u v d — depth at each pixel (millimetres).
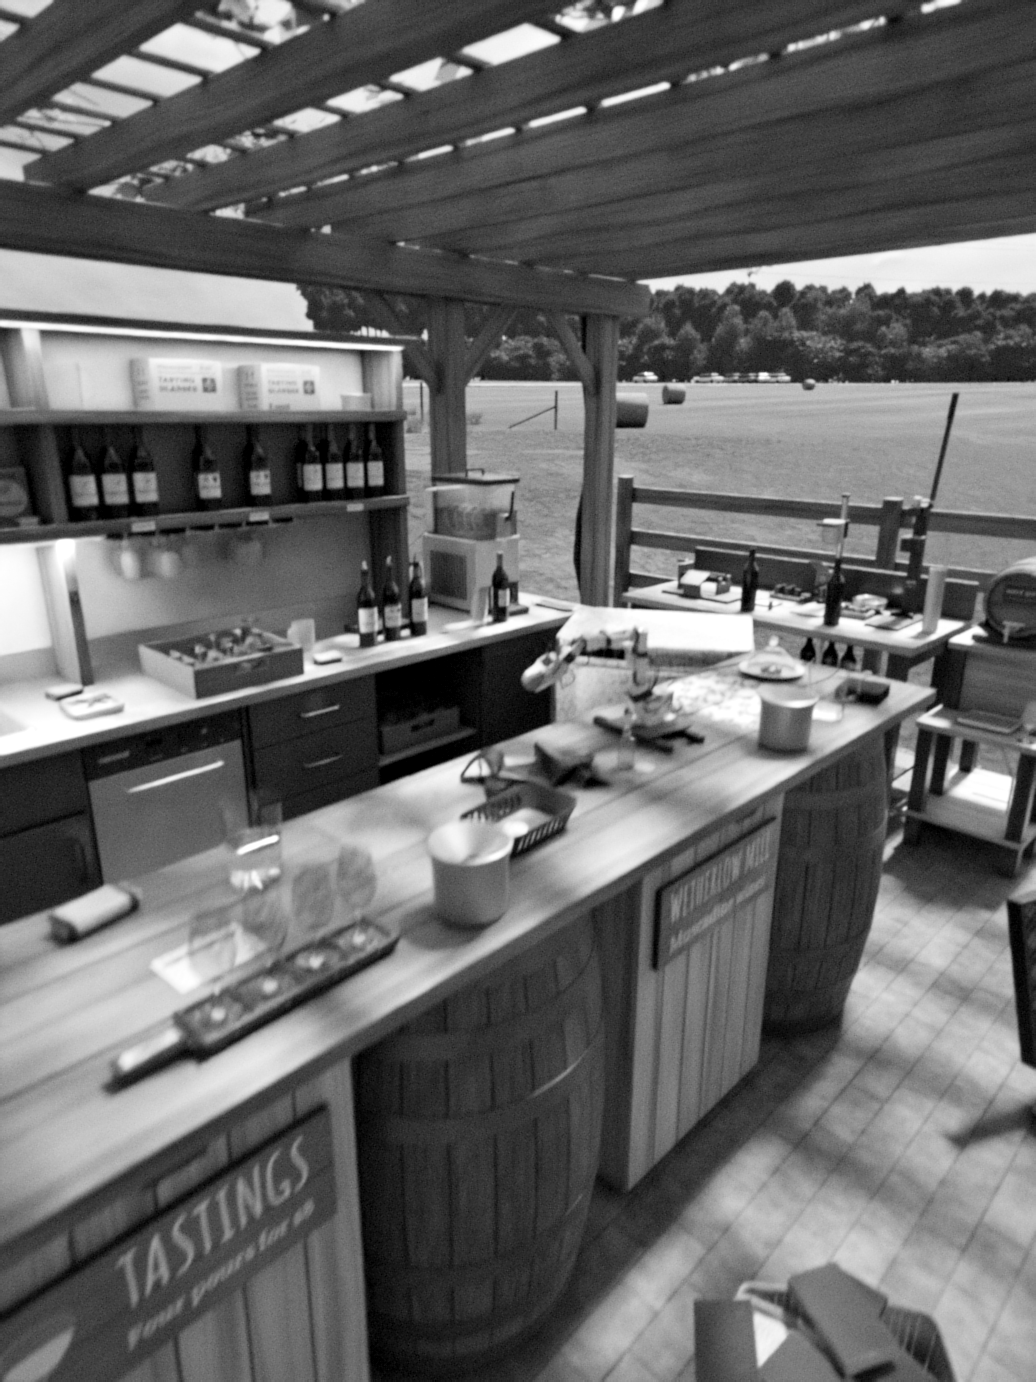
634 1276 1928
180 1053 1164
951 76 1985
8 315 2504
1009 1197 2131
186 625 3353
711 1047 2258
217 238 3462
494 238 4163
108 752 2620
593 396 5381
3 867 2453
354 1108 1506
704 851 2007
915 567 3998
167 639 3311
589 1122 1689
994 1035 2663
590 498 5569
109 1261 1092
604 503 5569
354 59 1996
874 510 6011
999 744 3439
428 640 3514
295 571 3640
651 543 7355
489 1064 1488
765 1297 1763
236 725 2905
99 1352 1112
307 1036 1193
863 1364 1555
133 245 3253
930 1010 2767
